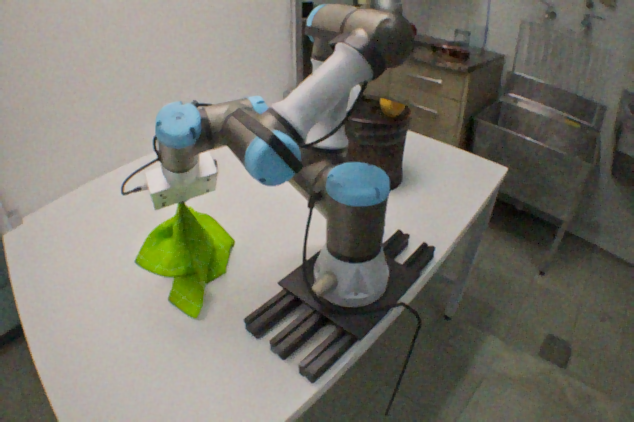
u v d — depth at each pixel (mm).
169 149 452
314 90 422
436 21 1953
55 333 523
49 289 610
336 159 576
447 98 1554
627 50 1232
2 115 667
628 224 1575
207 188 632
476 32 1817
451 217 840
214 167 597
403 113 855
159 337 553
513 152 1465
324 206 538
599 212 1703
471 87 1495
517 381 1152
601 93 1397
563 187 1352
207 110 476
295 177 597
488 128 1502
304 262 515
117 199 892
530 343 1292
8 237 735
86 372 471
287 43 1382
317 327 576
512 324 1388
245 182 960
